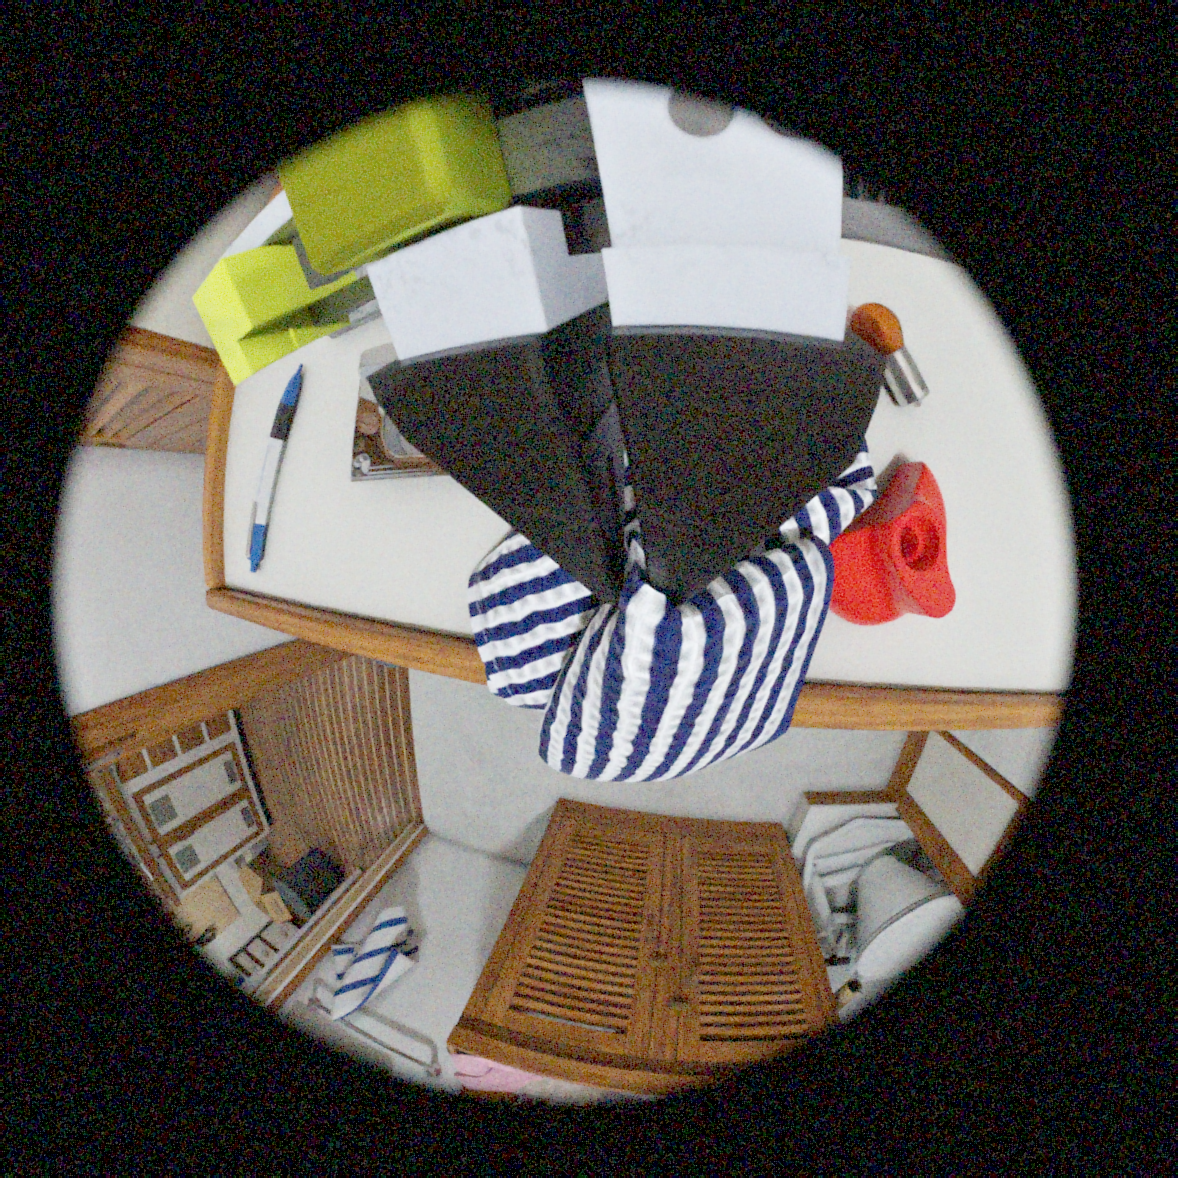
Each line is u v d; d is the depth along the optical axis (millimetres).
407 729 1317
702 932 661
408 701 1292
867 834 869
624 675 85
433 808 1361
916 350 102
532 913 727
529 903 758
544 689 142
